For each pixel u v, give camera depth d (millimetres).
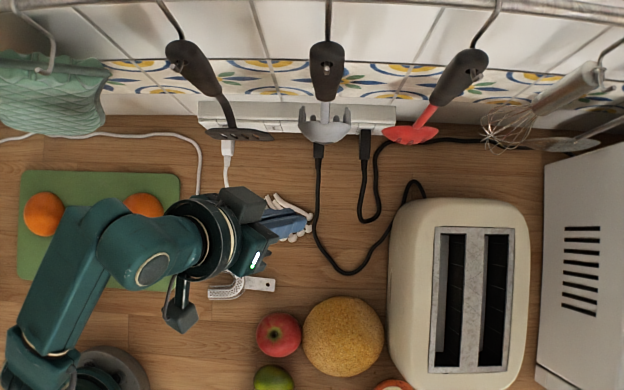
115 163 853
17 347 406
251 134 610
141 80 636
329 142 619
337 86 416
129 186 841
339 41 487
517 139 830
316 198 780
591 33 410
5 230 852
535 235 817
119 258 357
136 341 830
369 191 833
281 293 827
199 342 826
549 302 759
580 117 727
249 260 450
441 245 704
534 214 820
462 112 753
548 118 751
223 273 833
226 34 478
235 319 827
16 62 383
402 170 834
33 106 481
